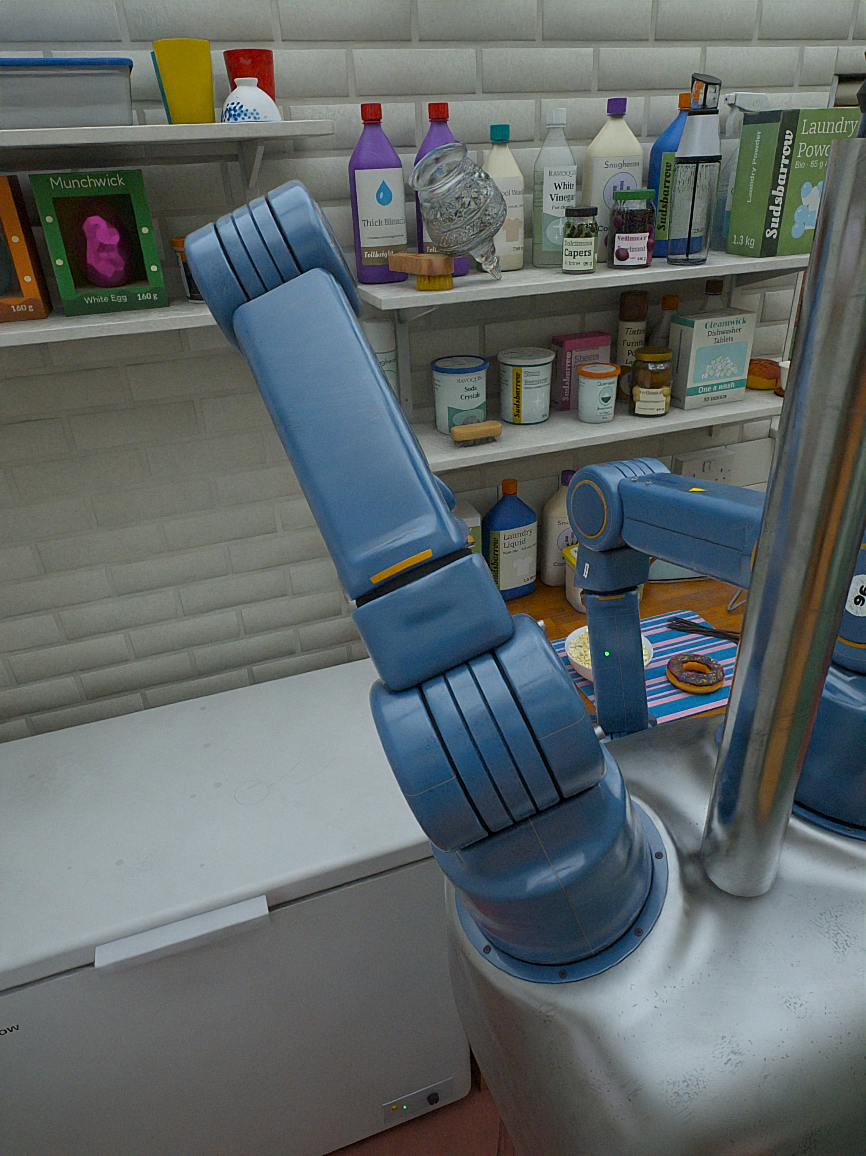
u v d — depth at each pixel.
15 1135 1.204
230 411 1.415
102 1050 1.184
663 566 1.738
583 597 0.895
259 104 1.045
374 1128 1.551
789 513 0.398
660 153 1.389
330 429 0.455
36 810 1.289
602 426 1.472
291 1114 1.431
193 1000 1.202
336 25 1.202
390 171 1.238
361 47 1.229
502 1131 0.842
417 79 1.274
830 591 0.409
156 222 1.241
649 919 0.503
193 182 1.232
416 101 1.290
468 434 1.380
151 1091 1.266
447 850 0.431
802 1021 0.459
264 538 1.555
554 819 0.450
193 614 1.577
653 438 1.768
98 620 1.512
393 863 1.208
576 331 1.578
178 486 1.446
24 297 1.122
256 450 1.465
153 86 1.159
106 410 1.345
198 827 1.241
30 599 1.448
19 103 1.117
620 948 0.495
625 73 1.381
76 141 0.982
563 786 0.422
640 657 0.885
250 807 1.275
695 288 1.625
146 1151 1.334
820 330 0.356
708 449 1.828
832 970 0.483
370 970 1.317
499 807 0.417
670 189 1.409
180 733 1.449
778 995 0.470
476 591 0.427
